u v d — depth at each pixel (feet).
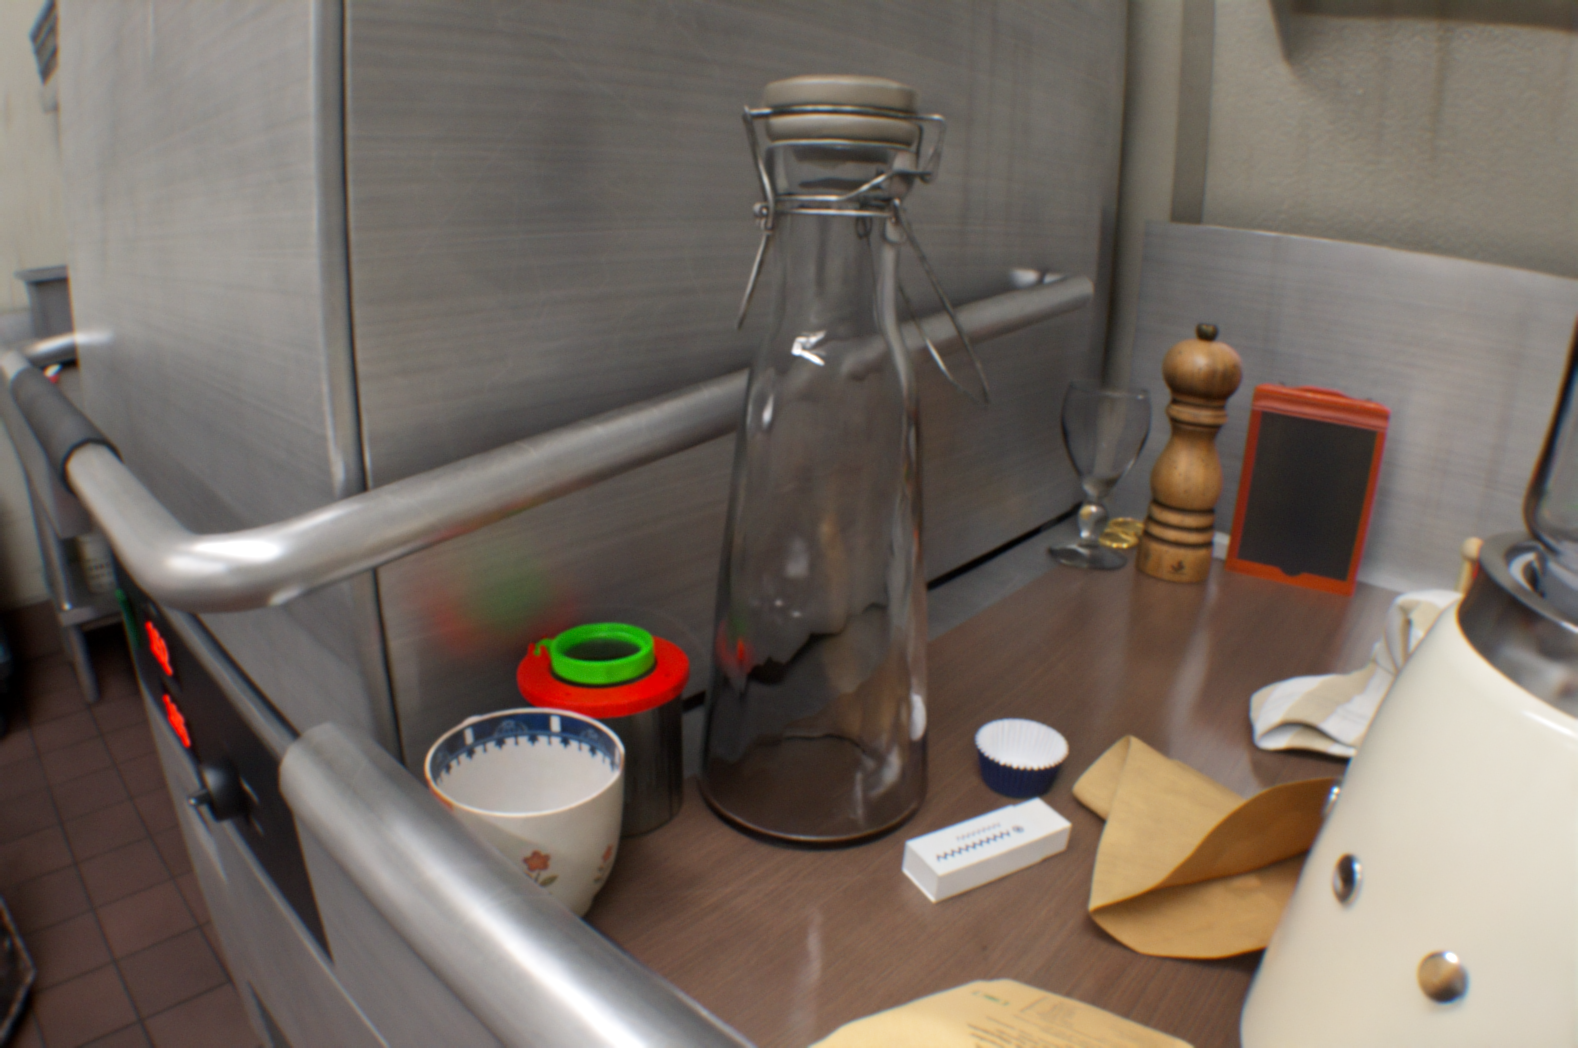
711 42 1.231
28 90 5.907
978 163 1.802
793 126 0.976
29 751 5.699
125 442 1.957
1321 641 1.770
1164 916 1.030
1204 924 1.001
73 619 6.134
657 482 1.365
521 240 1.098
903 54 1.548
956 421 1.958
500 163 1.047
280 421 1.088
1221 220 2.398
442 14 0.937
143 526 0.887
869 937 1.024
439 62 0.953
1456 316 1.895
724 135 1.295
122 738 6.028
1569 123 1.699
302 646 1.221
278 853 1.689
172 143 1.261
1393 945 0.555
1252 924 0.967
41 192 6.239
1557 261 1.808
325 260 0.922
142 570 0.841
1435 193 1.983
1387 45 1.960
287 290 0.990
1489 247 1.921
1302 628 1.832
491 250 1.070
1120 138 2.350
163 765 2.790
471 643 1.184
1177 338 2.412
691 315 1.336
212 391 1.295
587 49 1.090
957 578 2.090
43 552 6.641
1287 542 2.051
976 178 1.808
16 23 5.652
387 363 1.007
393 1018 0.909
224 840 2.207
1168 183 2.475
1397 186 2.046
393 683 1.110
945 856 1.098
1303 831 1.054
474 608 1.175
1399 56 1.948
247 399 1.172
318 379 0.970
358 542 0.896
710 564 1.492
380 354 0.998
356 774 0.891
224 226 1.123
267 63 0.932
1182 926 1.008
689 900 1.080
